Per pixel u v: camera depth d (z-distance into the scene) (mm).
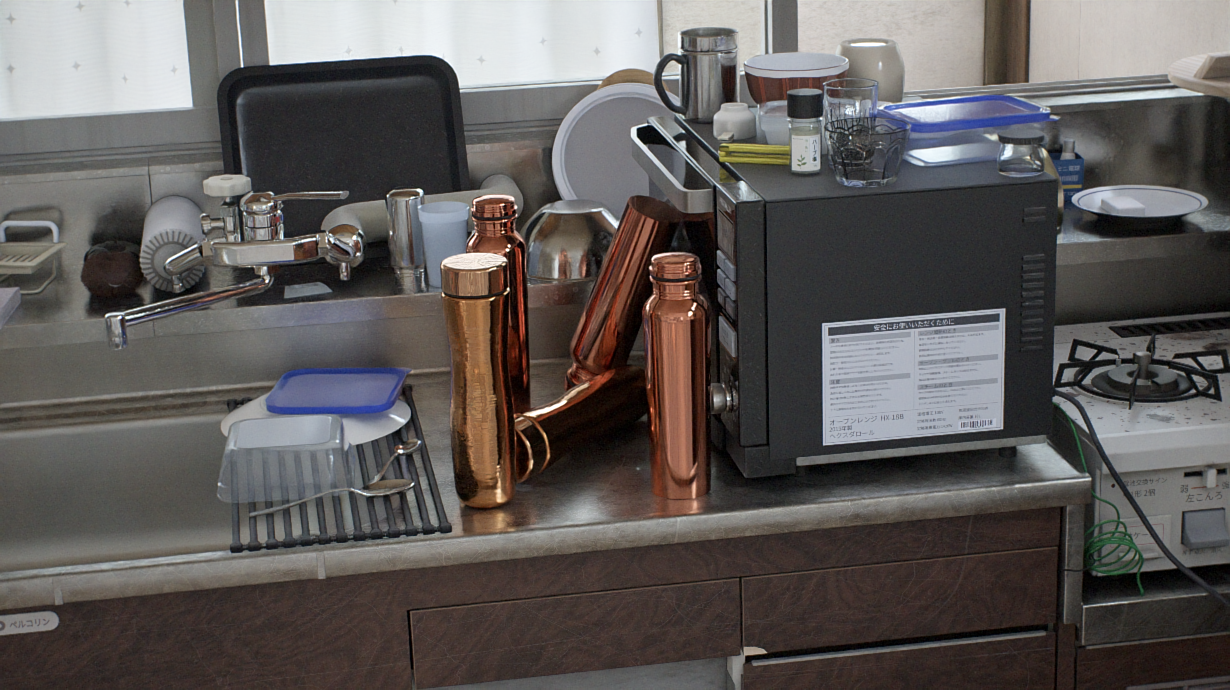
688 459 2477
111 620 2382
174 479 2852
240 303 2899
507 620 2462
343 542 2396
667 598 2488
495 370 2436
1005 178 2484
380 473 2563
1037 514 2537
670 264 2420
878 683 2565
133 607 2382
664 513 2436
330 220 3011
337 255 2914
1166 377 2780
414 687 2515
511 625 2464
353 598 2423
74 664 2389
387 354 2937
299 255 2881
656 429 2477
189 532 2868
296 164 3115
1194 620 2595
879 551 2516
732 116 2728
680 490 2487
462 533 2399
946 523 2521
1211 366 2853
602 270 2741
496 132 3230
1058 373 2772
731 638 2516
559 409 2595
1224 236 3093
